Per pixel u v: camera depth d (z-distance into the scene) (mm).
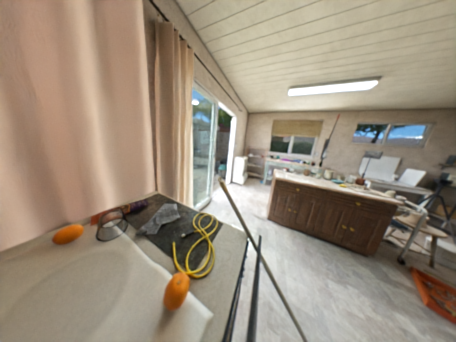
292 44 1115
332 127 2851
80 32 430
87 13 468
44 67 394
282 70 1508
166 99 840
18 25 360
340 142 2826
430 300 881
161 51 772
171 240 389
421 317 817
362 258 1237
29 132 407
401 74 1367
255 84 1927
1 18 341
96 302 234
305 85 1785
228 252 369
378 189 2650
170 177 982
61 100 423
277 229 1544
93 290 251
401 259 1215
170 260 328
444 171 2203
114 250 338
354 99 2107
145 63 662
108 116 594
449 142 2129
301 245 1326
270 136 3550
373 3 757
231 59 1400
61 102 424
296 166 2784
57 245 337
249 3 823
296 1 786
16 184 387
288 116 3247
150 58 759
